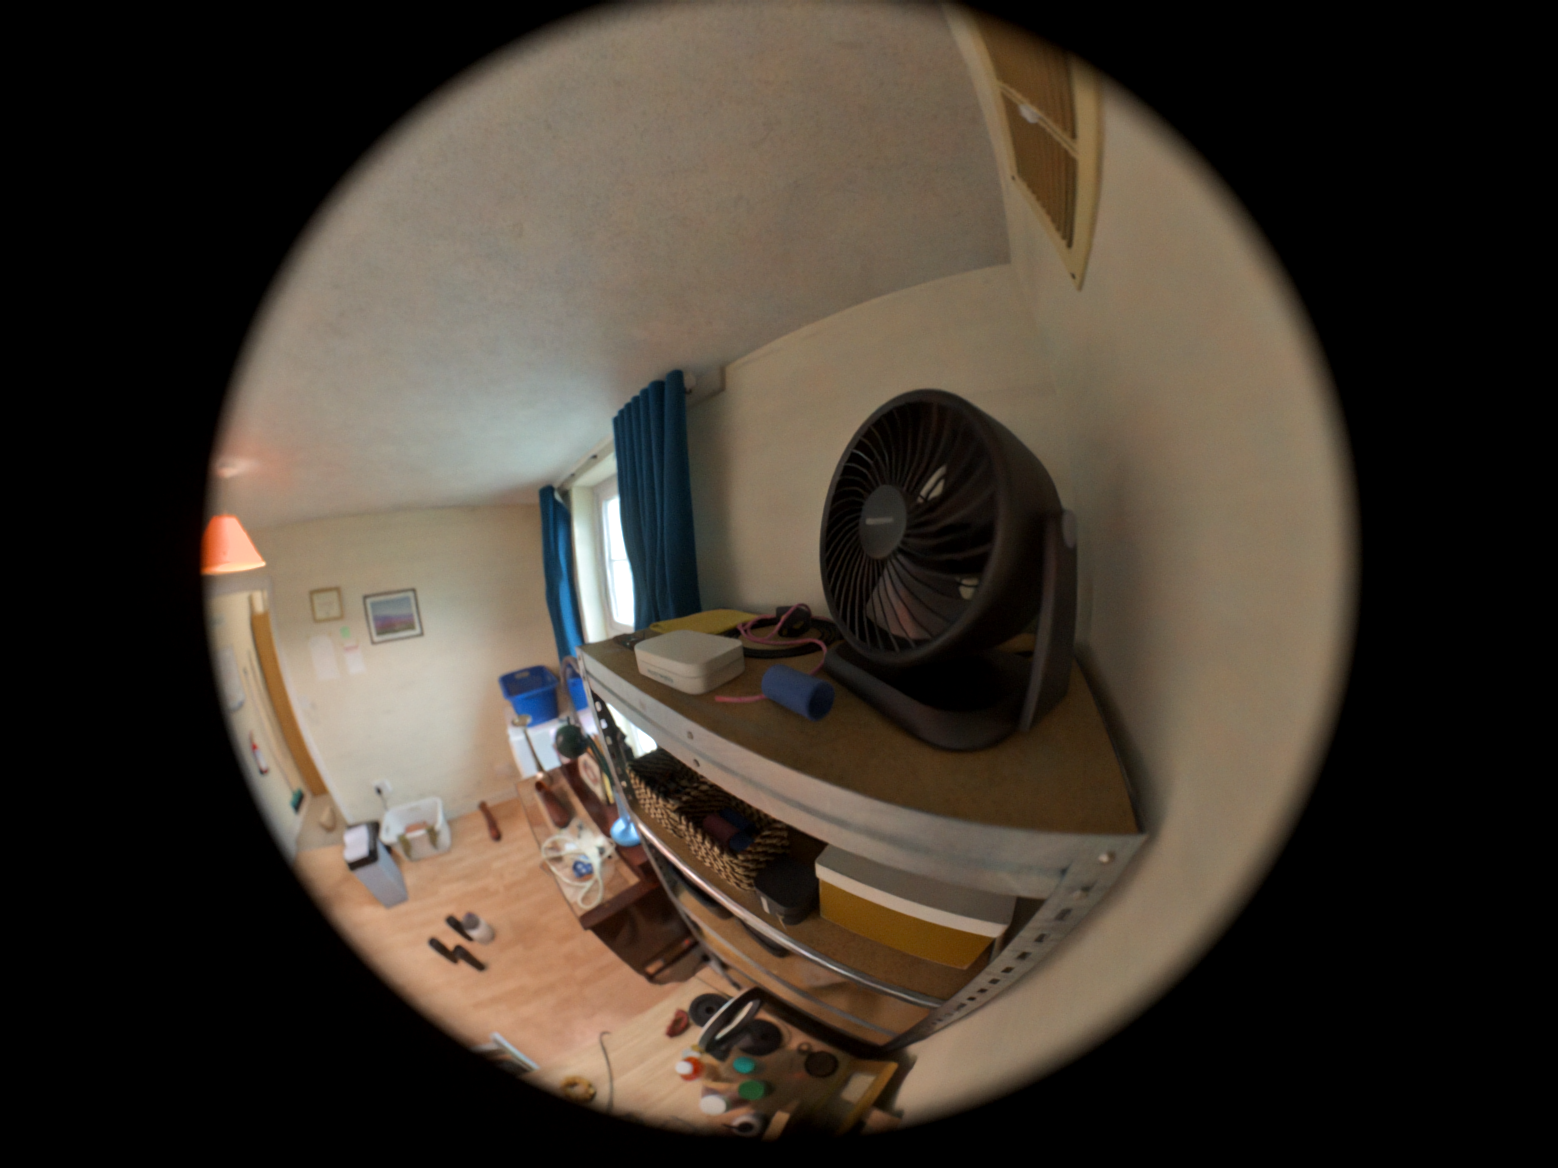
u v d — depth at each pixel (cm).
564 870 66.5
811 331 56.0
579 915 49.7
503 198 12.9
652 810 44.5
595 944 68.1
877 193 23.3
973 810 12.4
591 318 42.7
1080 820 8.6
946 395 19.5
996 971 8.0
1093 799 9.4
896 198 23.6
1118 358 12.9
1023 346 33.9
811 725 24.4
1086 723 15.7
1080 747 13.7
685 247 31.9
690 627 55.4
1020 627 20.6
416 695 119.1
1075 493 32.2
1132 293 7.8
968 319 38.1
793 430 61.6
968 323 38.3
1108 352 14.1
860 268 38.8
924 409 24.7
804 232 31.2
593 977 48.5
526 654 196.7
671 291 41.3
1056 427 33.5
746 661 39.9
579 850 78.3
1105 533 22.4
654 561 71.6
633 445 75.4
